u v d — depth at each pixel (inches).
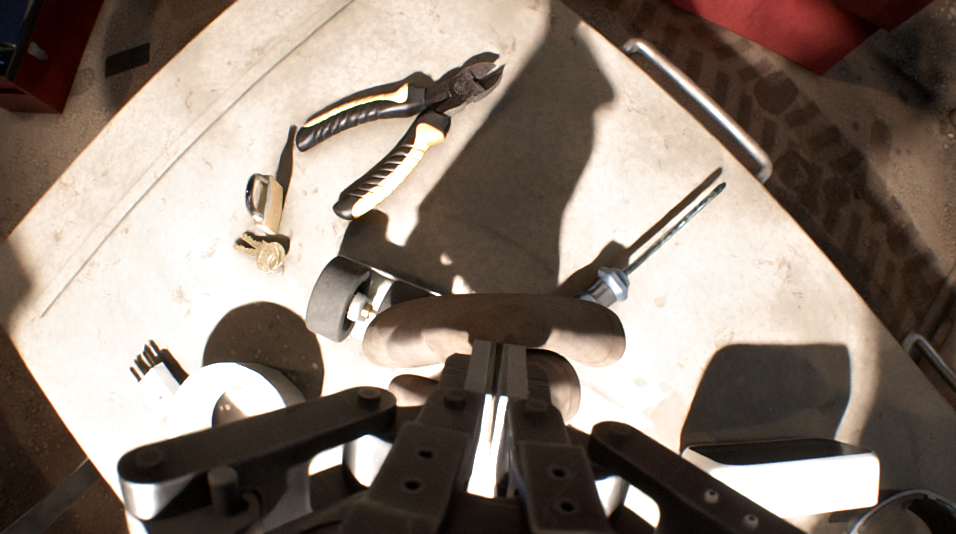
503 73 17.28
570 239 16.39
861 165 45.65
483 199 16.54
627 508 4.35
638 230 16.50
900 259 44.15
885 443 15.46
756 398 15.69
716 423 15.54
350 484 4.26
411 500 2.81
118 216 16.07
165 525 2.75
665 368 15.80
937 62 48.33
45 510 18.94
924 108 47.20
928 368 42.16
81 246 15.88
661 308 16.11
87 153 16.56
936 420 15.62
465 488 4.44
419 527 2.47
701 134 17.12
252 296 15.88
